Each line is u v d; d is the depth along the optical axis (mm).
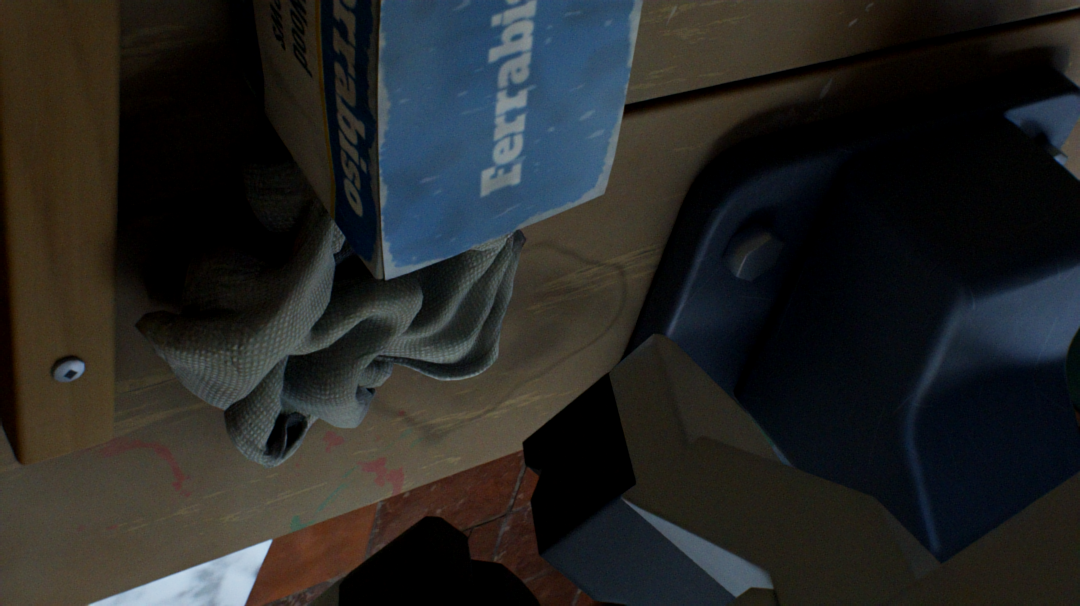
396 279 321
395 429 406
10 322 275
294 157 265
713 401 113
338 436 392
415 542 116
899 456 419
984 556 63
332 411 336
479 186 245
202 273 283
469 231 252
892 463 422
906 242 395
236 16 265
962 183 415
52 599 371
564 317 413
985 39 435
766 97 390
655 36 344
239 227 310
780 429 462
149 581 391
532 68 231
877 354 416
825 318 431
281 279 276
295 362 330
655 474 99
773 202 404
